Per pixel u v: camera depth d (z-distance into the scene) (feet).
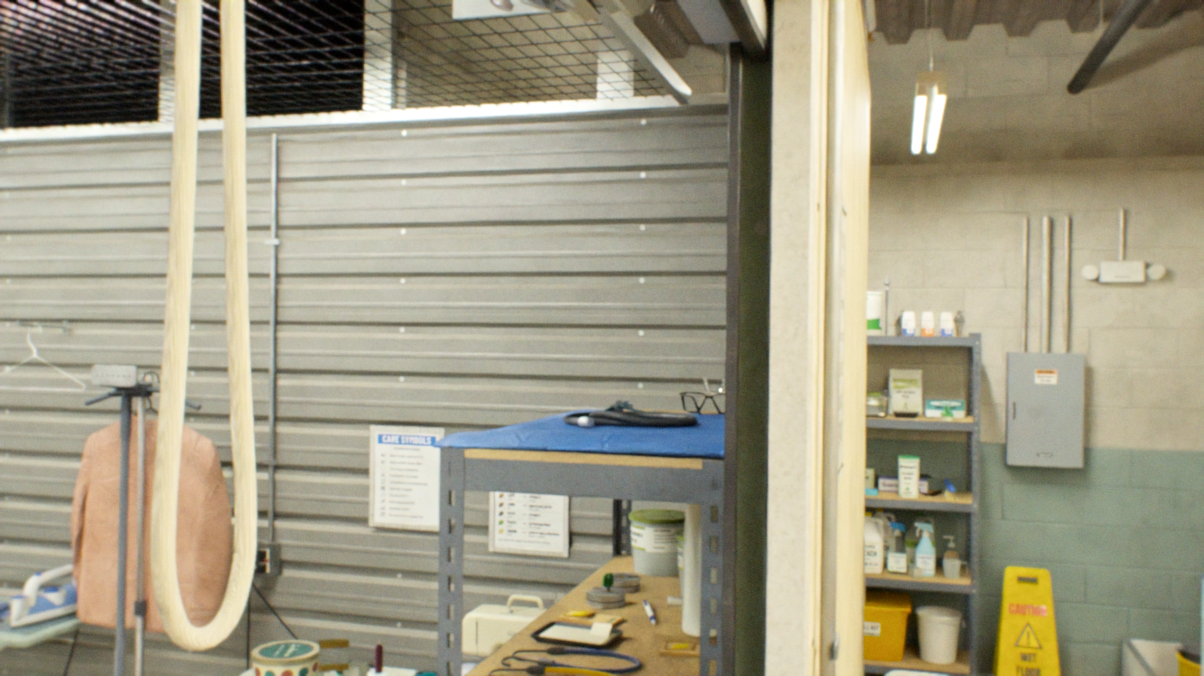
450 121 10.203
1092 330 17.296
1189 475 16.896
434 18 11.188
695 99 9.509
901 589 18.167
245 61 19.843
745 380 3.573
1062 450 17.098
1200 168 16.844
